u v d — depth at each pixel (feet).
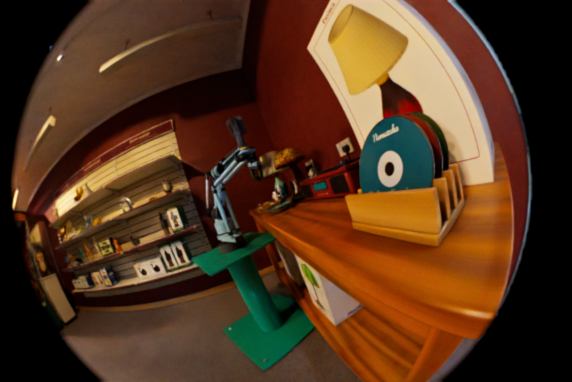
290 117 4.205
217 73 6.179
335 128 2.779
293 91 3.552
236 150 3.629
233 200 5.806
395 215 0.445
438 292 0.168
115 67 2.412
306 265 2.162
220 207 2.404
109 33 1.620
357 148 2.458
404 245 0.398
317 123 3.227
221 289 5.292
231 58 5.810
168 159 4.610
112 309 3.846
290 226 1.263
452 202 0.324
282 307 3.456
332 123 2.800
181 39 2.957
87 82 2.534
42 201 2.853
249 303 2.718
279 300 3.795
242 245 2.846
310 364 1.592
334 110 2.610
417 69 0.462
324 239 0.754
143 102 5.355
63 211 3.364
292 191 4.192
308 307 2.480
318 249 0.678
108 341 1.630
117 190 4.679
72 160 4.143
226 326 3.198
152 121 5.405
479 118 0.247
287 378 1.389
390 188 0.518
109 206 4.639
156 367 1.432
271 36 3.236
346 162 1.480
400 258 0.355
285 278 3.850
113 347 1.471
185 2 2.330
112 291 4.093
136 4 1.347
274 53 3.520
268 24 3.051
